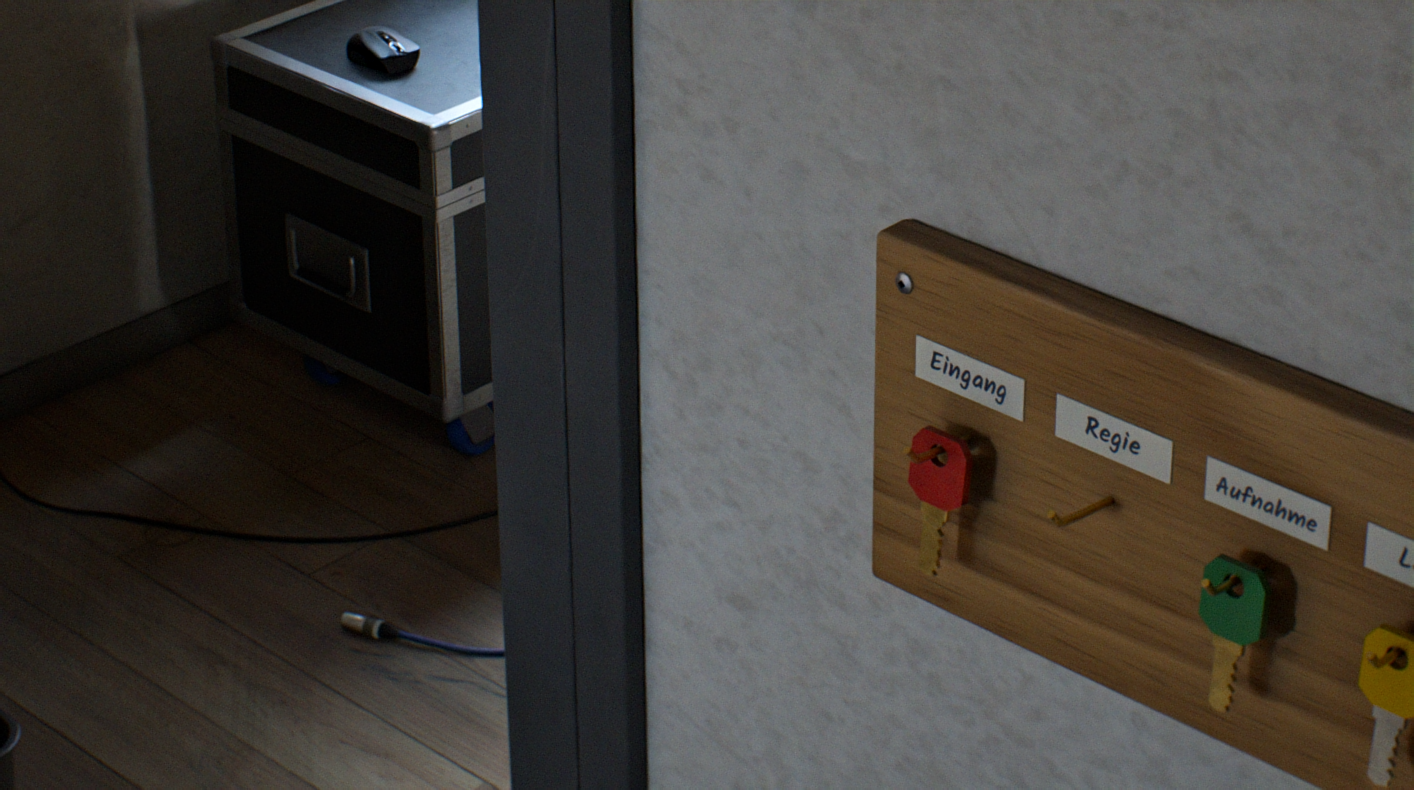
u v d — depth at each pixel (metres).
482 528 3.746
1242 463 1.010
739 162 1.160
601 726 1.300
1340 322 0.990
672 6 1.161
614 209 1.199
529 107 1.215
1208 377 1.010
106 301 4.054
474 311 3.748
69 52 3.904
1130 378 1.033
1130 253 1.042
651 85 1.181
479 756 3.318
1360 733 1.008
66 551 3.683
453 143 3.647
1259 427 1.001
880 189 1.114
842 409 1.160
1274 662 1.025
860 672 1.196
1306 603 1.009
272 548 3.697
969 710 1.160
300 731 3.355
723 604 1.241
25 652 3.484
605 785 1.310
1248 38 0.983
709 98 1.161
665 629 1.271
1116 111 1.029
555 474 1.271
